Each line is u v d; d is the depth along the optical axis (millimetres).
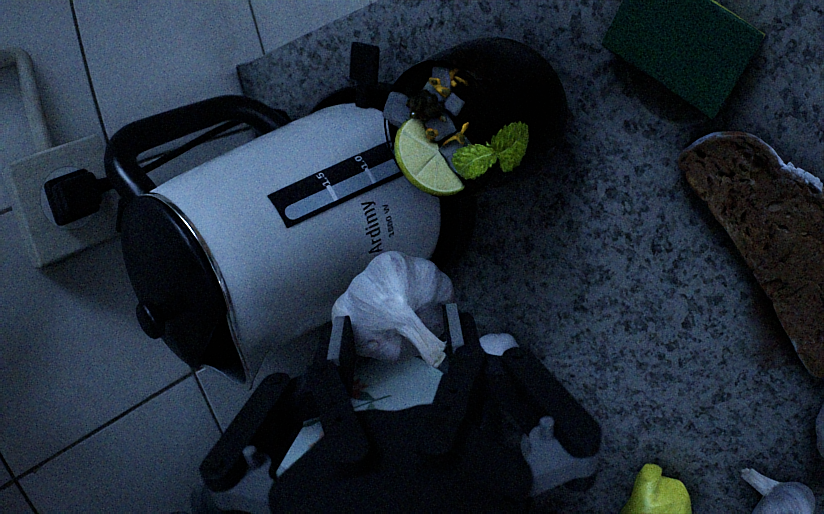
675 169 322
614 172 348
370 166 364
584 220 375
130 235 316
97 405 416
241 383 318
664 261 348
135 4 449
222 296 287
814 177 259
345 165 354
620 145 339
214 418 506
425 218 395
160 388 464
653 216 342
